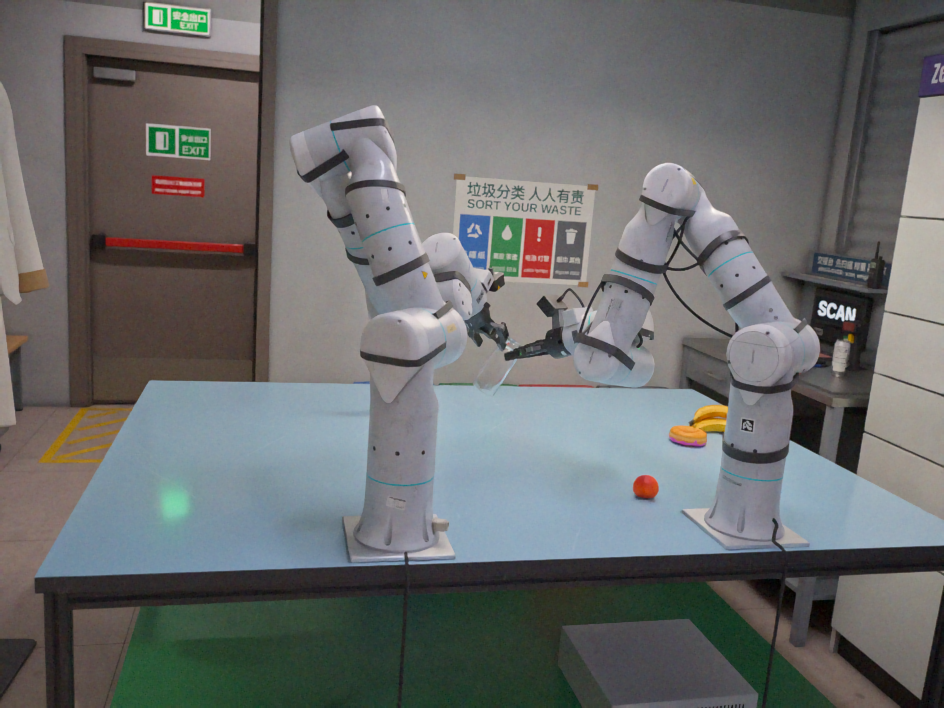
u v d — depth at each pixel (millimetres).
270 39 3098
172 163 4987
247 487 1758
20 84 4669
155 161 4963
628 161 3537
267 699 2042
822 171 3757
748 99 3605
